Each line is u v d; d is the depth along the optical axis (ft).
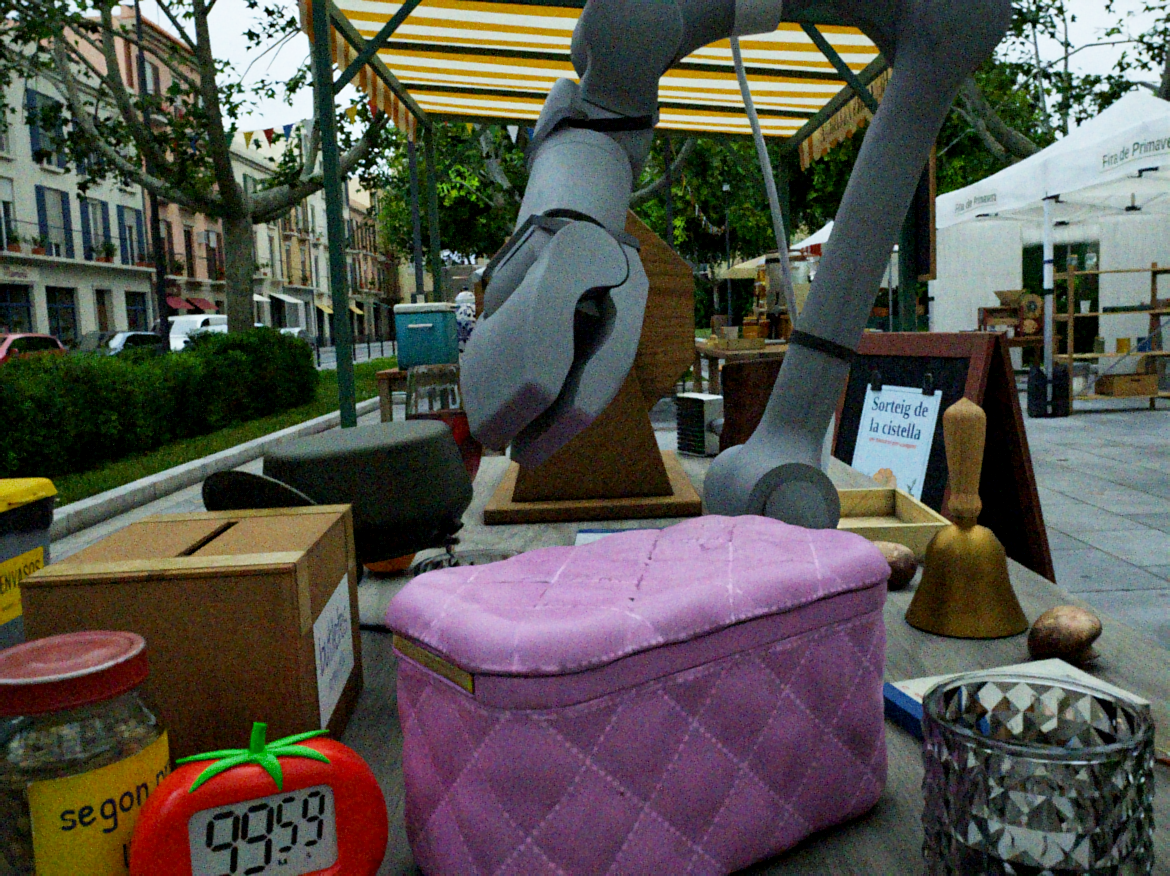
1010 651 2.216
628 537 1.630
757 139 2.334
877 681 1.508
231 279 46.612
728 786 1.329
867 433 8.696
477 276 1.899
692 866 1.301
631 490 3.969
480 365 1.735
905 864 1.390
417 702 1.344
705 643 1.280
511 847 1.190
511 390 1.627
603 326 1.763
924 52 2.167
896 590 2.733
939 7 2.141
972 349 7.627
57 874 1.243
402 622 1.323
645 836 1.246
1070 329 28.137
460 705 1.227
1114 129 30.015
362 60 13.755
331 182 13.883
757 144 2.336
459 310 16.786
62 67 47.759
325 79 13.743
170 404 26.826
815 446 2.246
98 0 36.671
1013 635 2.321
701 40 2.163
